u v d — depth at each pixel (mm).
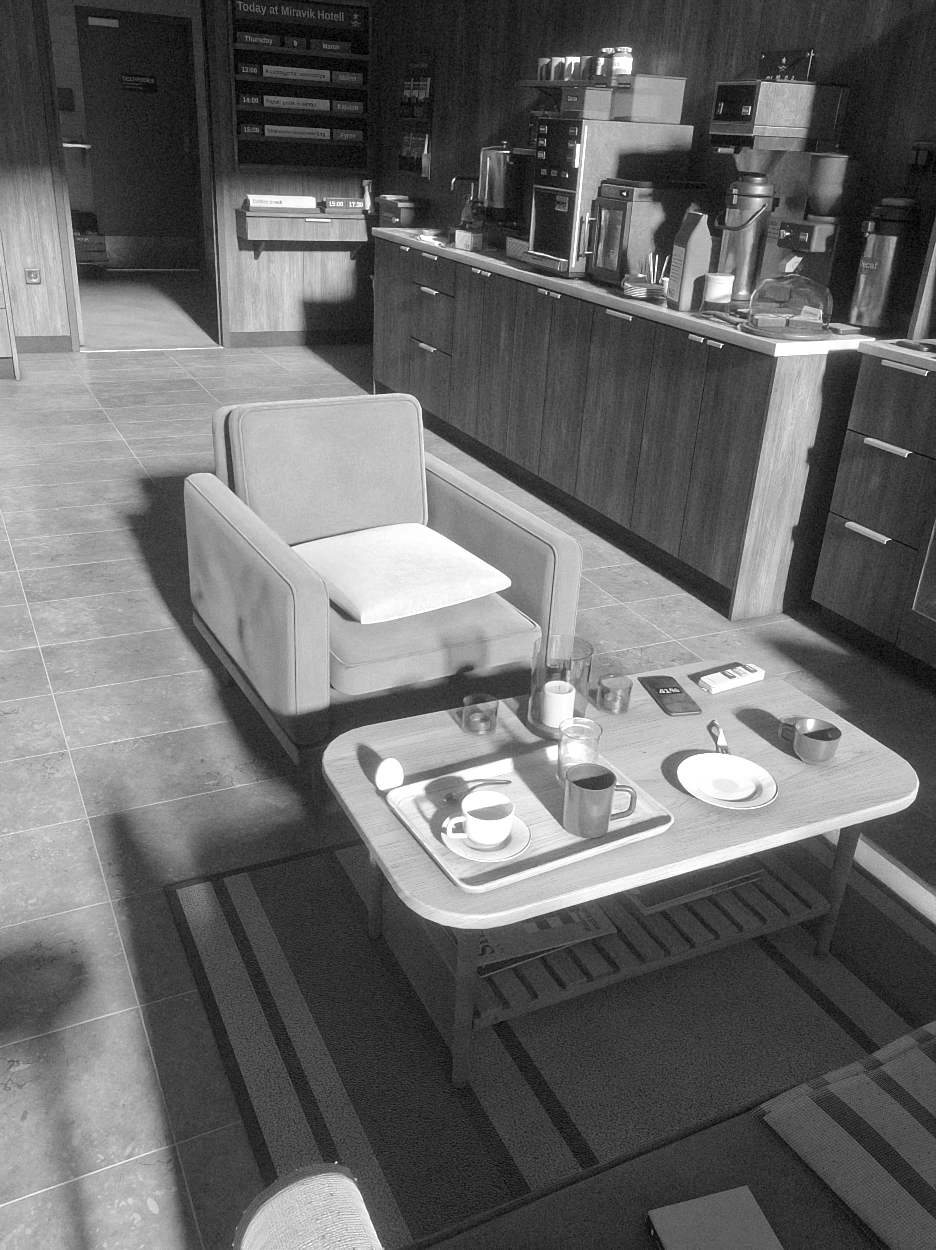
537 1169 1635
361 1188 1591
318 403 2672
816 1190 1153
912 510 3058
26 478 4461
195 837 2332
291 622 2148
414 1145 1660
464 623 2411
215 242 6887
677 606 3620
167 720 2769
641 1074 1808
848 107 3567
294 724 2246
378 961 2013
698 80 4196
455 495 2757
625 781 1815
